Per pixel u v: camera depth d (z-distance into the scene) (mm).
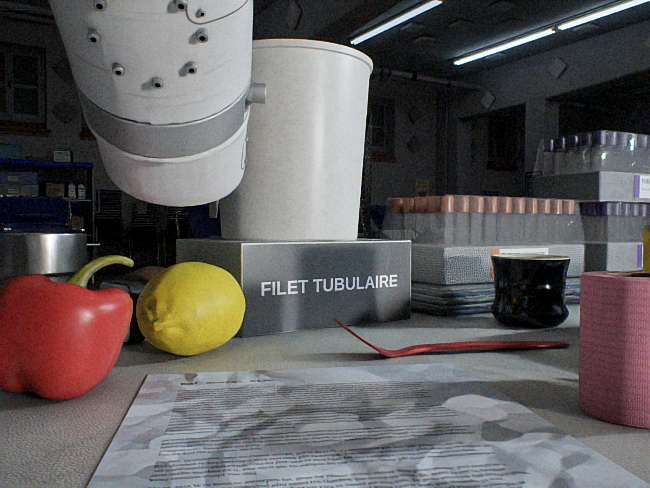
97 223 9099
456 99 13039
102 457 250
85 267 355
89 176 8353
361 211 7530
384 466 240
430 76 12867
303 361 426
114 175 294
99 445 264
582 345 314
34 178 7535
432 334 533
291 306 540
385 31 9886
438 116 13455
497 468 239
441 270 660
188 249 626
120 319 335
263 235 568
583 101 14267
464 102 12824
